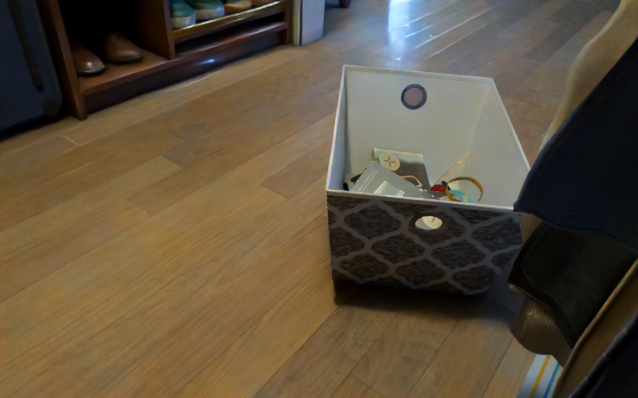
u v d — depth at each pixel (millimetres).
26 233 887
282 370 695
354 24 1990
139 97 1348
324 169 1117
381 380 692
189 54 1413
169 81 1426
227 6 1525
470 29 2035
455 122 1019
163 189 1018
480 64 1717
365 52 1739
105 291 790
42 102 1155
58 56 1137
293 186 1056
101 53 1354
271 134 1230
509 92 1535
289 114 1322
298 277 842
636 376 176
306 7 1690
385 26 1994
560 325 416
